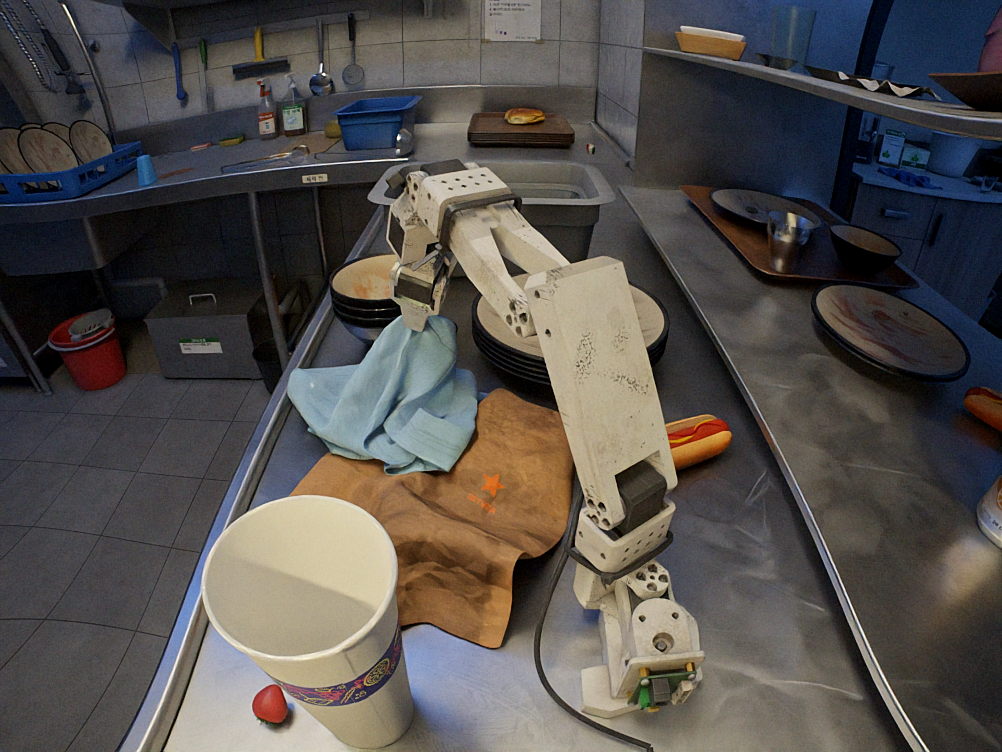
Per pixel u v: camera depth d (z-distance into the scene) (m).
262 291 2.049
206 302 1.986
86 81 1.801
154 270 2.348
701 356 0.663
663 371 0.635
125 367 2.097
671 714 0.307
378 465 0.500
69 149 1.607
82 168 1.510
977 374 0.546
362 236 0.940
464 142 1.682
